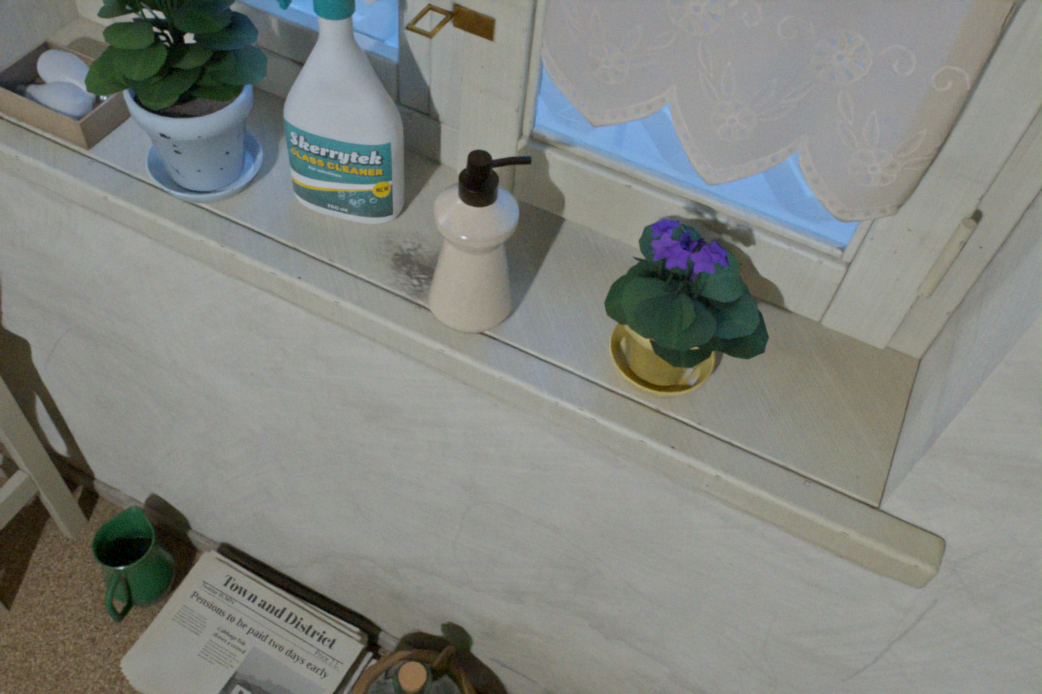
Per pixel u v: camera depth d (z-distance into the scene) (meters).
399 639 1.540
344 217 0.882
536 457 0.937
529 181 0.848
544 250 0.890
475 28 0.748
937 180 0.666
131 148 0.921
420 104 0.906
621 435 0.779
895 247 0.722
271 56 0.948
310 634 1.461
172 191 0.867
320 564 1.453
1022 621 0.775
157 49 0.751
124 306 1.116
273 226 0.876
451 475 1.046
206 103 0.834
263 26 0.928
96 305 1.150
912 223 0.700
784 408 0.803
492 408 0.909
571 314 0.845
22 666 1.500
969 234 0.676
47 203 1.020
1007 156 0.632
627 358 0.801
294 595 1.586
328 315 0.852
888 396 0.822
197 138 0.815
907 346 0.843
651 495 0.892
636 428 0.777
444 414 0.958
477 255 0.750
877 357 0.847
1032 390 0.603
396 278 0.851
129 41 0.734
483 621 1.315
